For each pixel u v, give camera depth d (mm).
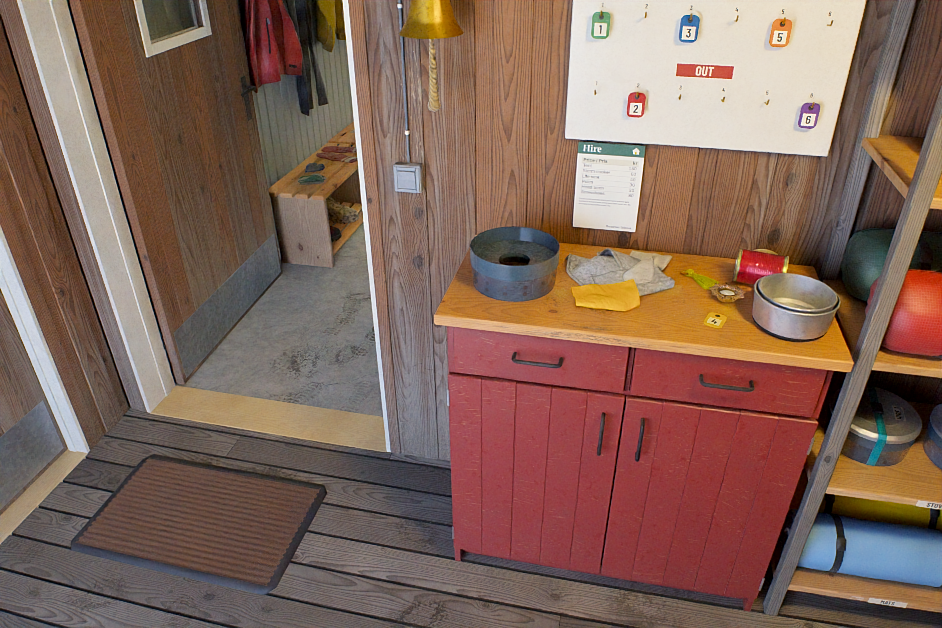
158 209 2581
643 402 1616
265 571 2069
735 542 1783
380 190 1979
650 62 1607
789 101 1580
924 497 1613
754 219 1774
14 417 2273
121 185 2404
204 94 2806
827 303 1512
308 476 2424
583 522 1870
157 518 2247
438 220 1988
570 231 1906
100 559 2114
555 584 2031
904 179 1331
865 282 1586
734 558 1814
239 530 2203
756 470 1644
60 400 2401
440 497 2334
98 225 2334
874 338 1417
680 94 1595
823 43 1500
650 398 1620
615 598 1986
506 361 1644
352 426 2646
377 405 2758
